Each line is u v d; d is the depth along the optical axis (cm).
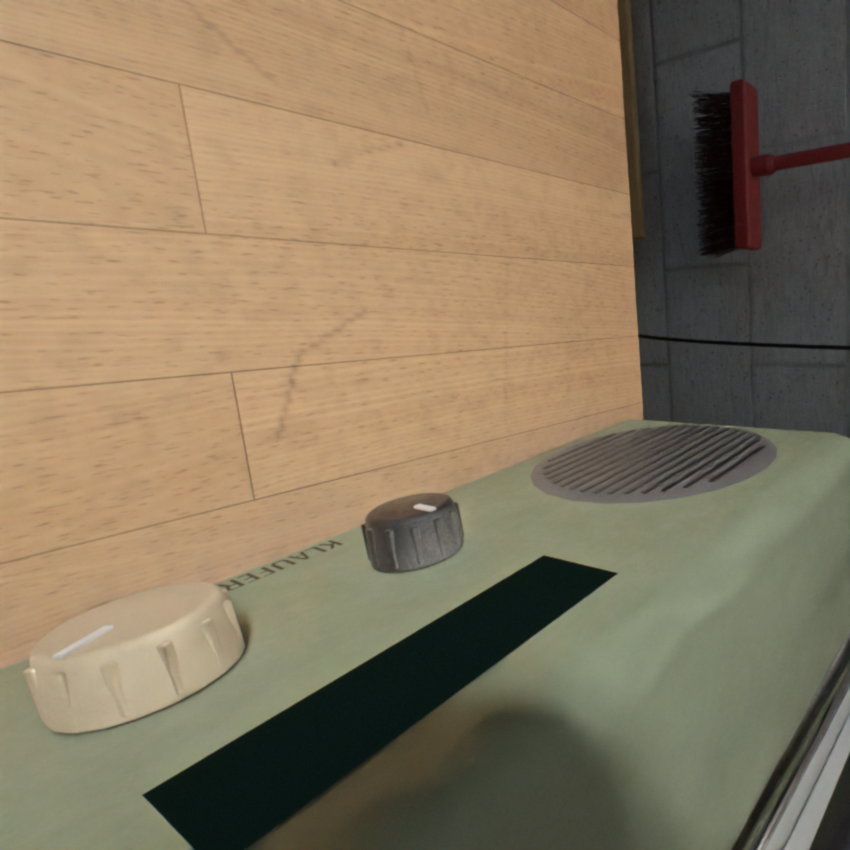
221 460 18.4
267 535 19.5
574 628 13.3
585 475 23.5
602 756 11.8
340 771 9.7
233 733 10.8
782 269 110.8
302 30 19.7
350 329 21.5
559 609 14.1
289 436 20.0
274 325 19.4
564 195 30.5
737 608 16.7
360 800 9.1
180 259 17.2
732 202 104.0
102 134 15.7
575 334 31.7
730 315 118.1
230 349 18.4
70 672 10.9
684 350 125.1
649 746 13.2
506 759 10.2
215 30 17.7
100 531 16.1
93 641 11.3
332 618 14.6
